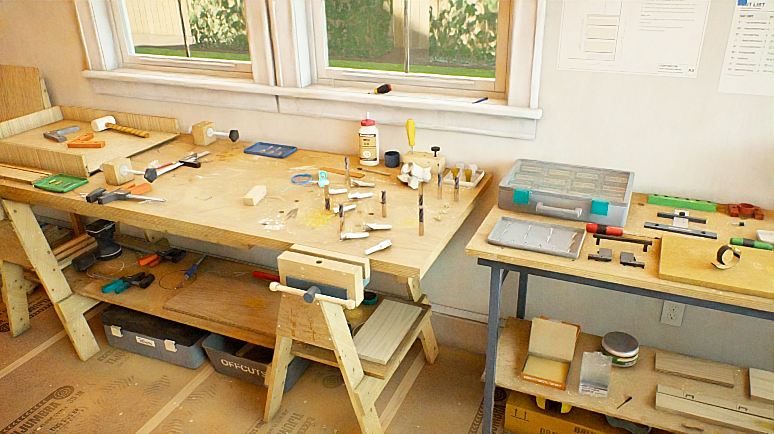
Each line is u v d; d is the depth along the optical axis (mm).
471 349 2683
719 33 1823
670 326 2268
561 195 1888
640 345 2208
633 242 1716
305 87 2507
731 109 1892
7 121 2800
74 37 2925
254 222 1956
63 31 2939
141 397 2473
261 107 2622
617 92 2010
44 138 2776
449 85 2328
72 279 2740
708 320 2198
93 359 2704
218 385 2527
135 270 2799
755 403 1929
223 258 3116
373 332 2290
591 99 2053
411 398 2427
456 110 2217
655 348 2190
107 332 2733
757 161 1921
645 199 2039
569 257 1690
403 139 2412
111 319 2681
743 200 1985
